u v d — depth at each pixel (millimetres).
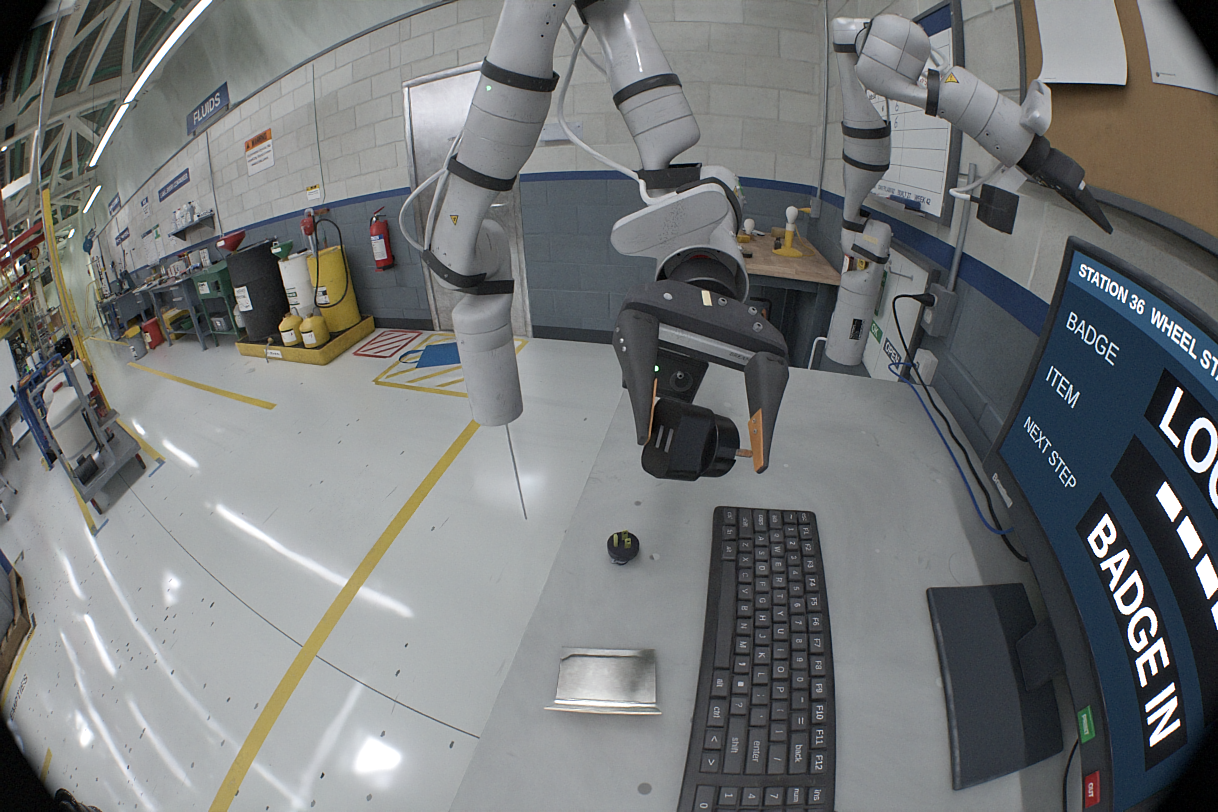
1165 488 107
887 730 259
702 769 251
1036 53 257
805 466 597
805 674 313
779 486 564
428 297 3182
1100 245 275
